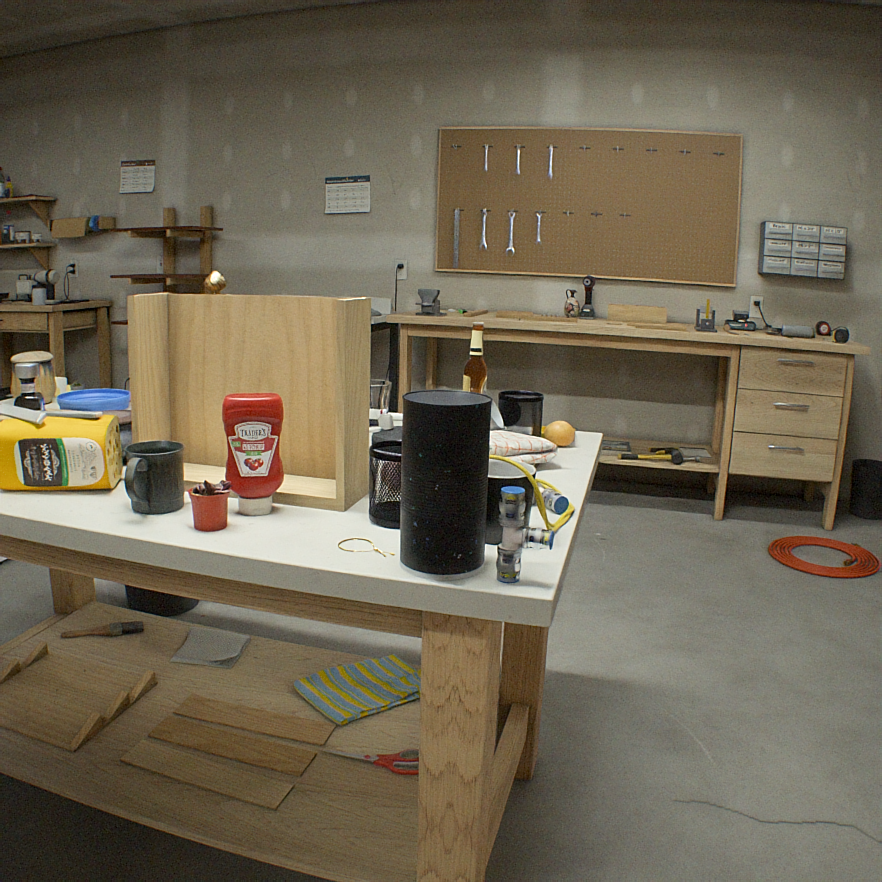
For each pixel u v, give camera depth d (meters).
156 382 1.189
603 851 1.458
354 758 1.414
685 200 3.891
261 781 1.316
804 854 1.410
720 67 3.724
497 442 1.316
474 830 1.001
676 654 2.311
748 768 1.722
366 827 1.220
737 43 3.673
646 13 3.761
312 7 4.199
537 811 1.589
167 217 4.612
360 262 4.442
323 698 1.590
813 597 2.723
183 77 4.499
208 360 1.197
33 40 4.492
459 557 0.861
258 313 1.159
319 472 1.184
